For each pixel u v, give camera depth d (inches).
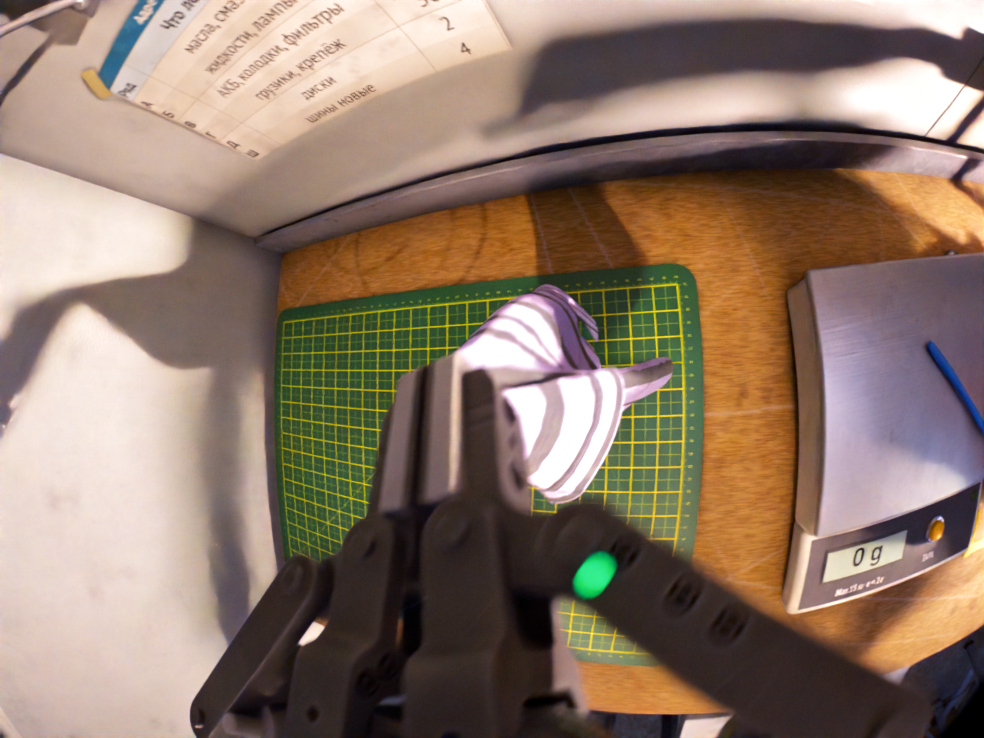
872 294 7.62
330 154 14.32
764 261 11.95
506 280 16.42
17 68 3.64
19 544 6.47
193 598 15.02
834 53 5.77
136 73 6.97
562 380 4.72
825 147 9.34
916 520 6.05
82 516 10.44
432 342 17.62
